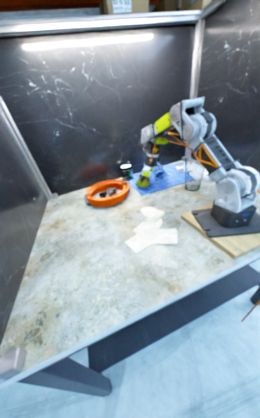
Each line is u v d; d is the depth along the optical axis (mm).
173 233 429
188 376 673
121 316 278
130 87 725
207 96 773
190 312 703
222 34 622
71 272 385
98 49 618
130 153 897
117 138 826
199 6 724
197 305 722
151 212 553
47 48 568
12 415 667
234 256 329
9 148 578
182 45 710
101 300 309
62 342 259
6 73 565
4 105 601
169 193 661
